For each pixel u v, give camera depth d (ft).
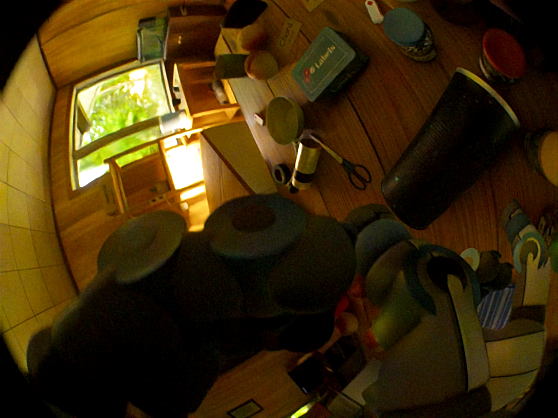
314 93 1.000
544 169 0.177
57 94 2.608
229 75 1.443
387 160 0.996
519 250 0.164
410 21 0.342
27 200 1.602
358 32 0.709
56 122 2.852
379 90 0.833
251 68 1.212
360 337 6.102
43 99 1.753
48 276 1.961
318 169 1.478
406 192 0.677
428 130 0.538
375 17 0.559
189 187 4.497
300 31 0.971
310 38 0.952
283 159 1.776
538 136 0.187
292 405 5.751
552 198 0.218
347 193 1.344
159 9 3.041
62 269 2.739
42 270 1.780
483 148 0.371
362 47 0.754
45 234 2.306
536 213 0.325
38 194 2.170
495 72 0.241
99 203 3.995
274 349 0.187
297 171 1.433
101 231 3.946
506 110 0.237
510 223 0.209
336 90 1.000
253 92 1.698
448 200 0.572
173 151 5.234
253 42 1.124
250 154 2.858
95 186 3.949
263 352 5.725
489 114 0.295
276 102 1.380
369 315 1.617
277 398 5.548
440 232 0.862
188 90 4.599
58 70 1.860
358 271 0.205
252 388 5.228
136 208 3.754
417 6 0.369
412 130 0.798
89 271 3.514
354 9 0.619
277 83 1.400
